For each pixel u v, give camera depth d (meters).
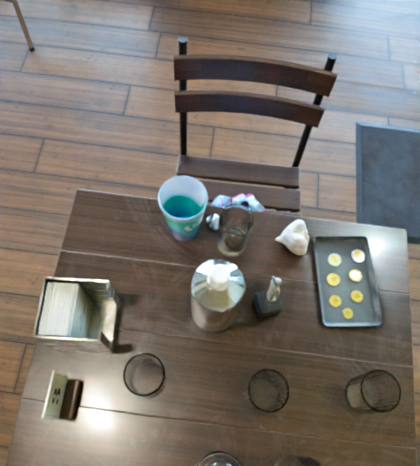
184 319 0.850
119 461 0.753
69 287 0.738
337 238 0.922
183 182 0.826
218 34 2.139
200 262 0.896
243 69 1.067
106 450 0.759
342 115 1.985
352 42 2.156
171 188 0.830
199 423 0.782
